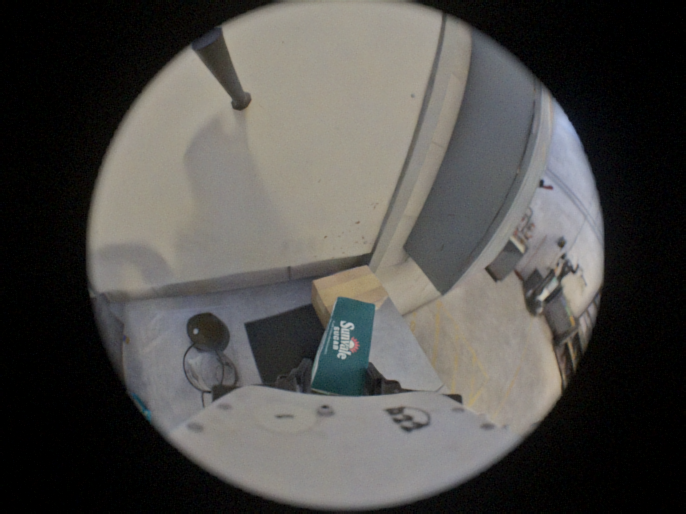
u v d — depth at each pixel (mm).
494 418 447
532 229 1955
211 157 124
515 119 107
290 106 126
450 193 321
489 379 832
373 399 52
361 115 162
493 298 1706
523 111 77
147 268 141
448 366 995
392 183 262
